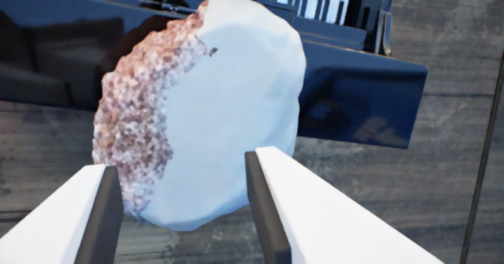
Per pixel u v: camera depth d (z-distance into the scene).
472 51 0.292
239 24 0.114
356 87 0.162
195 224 0.134
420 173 0.302
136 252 0.255
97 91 0.136
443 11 0.278
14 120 0.220
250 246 0.276
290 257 0.063
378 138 0.170
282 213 0.067
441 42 0.283
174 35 0.119
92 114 0.230
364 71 0.161
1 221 0.229
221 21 0.114
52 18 0.127
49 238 0.064
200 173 0.126
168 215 0.130
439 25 0.280
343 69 0.159
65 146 0.230
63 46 0.130
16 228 0.067
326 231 0.059
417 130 0.293
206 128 0.122
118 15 0.132
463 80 0.295
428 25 0.277
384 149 0.289
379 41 0.182
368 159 0.287
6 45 0.126
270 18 0.118
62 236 0.064
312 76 0.156
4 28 0.124
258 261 0.280
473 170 0.315
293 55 0.119
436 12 0.277
